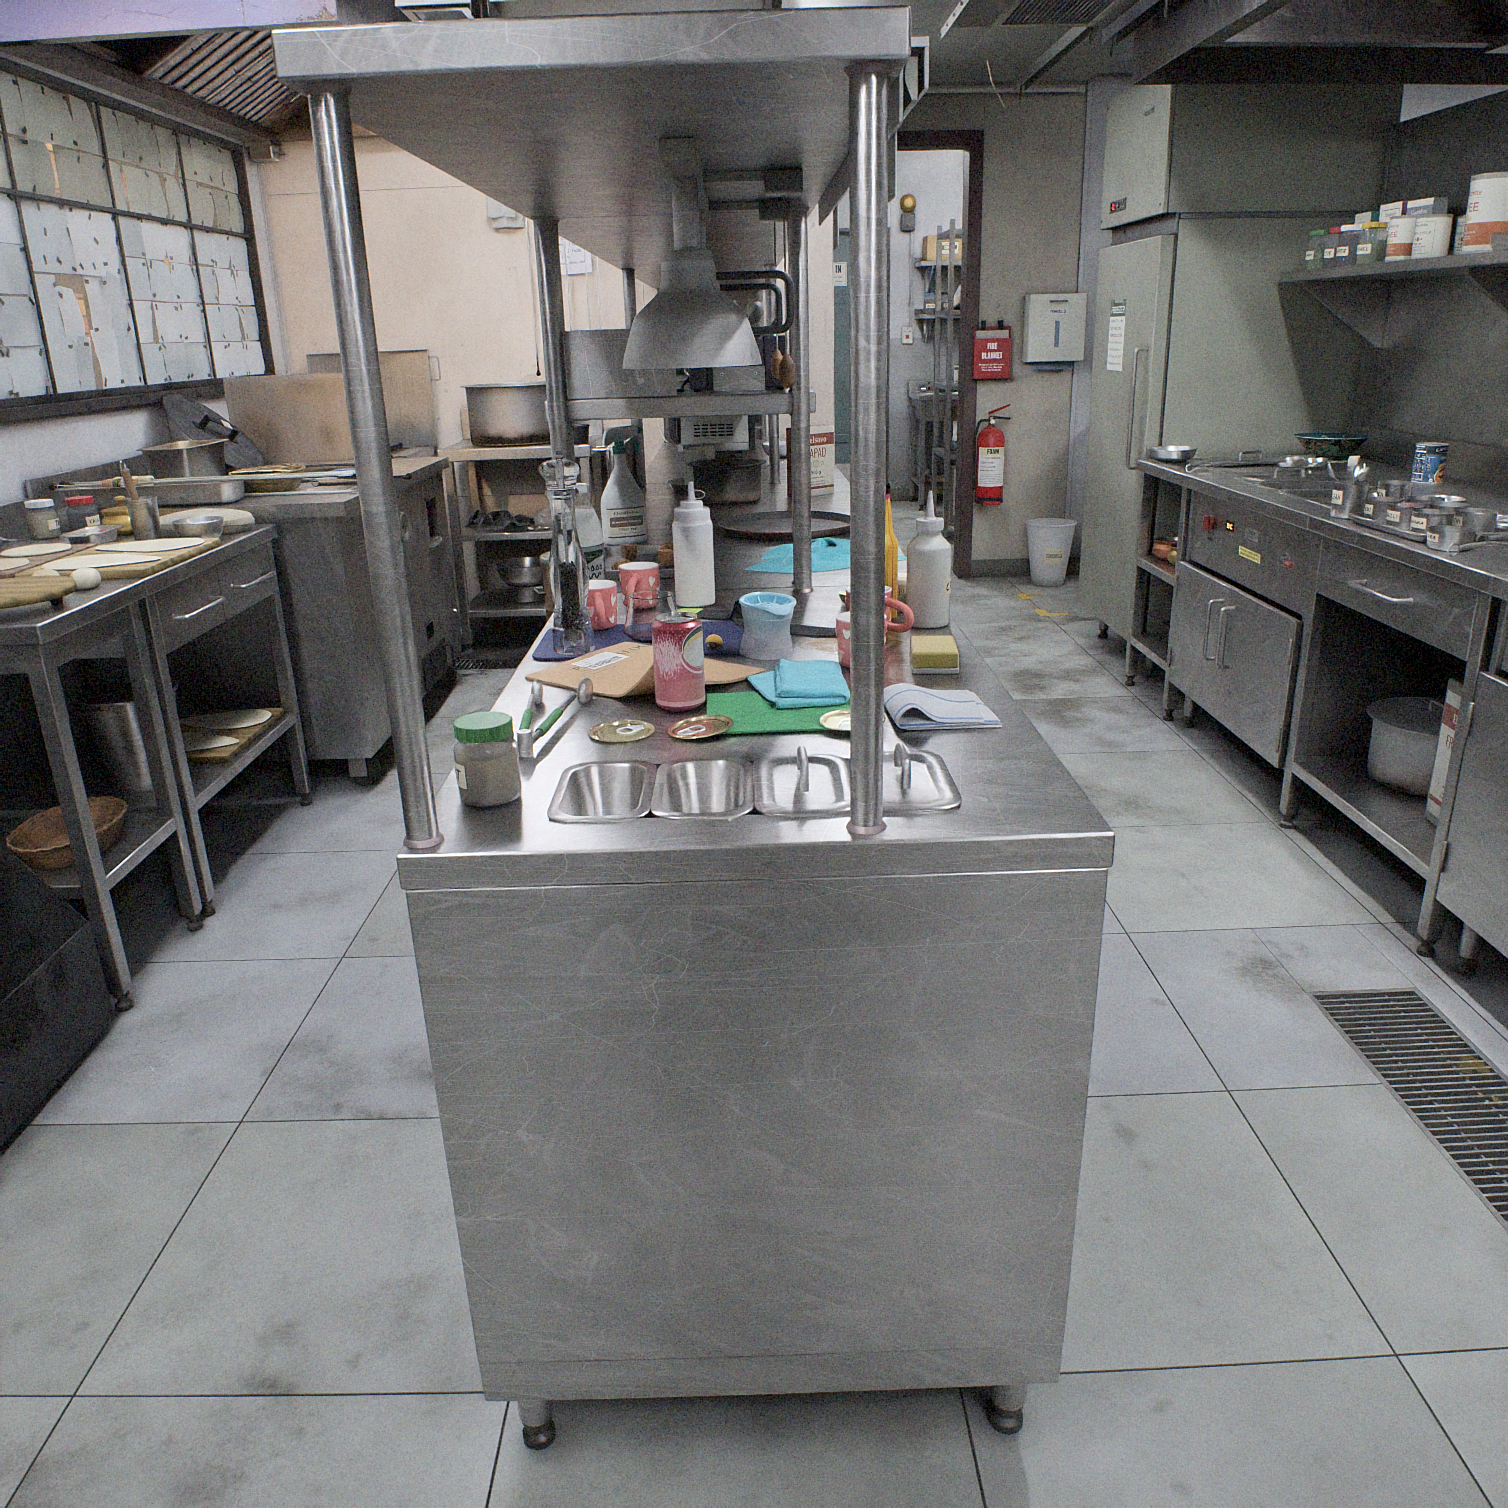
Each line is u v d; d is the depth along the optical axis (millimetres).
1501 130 3282
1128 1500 1368
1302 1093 2094
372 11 3456
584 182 1569
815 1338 1351
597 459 5396
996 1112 1244
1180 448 4193
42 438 3385
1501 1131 1988
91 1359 1601
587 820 1191
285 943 2739
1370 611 2693
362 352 988
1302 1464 1401
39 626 2163
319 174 943
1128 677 4476
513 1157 1256
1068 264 5935
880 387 1006
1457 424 3575
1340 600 2830
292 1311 1682
